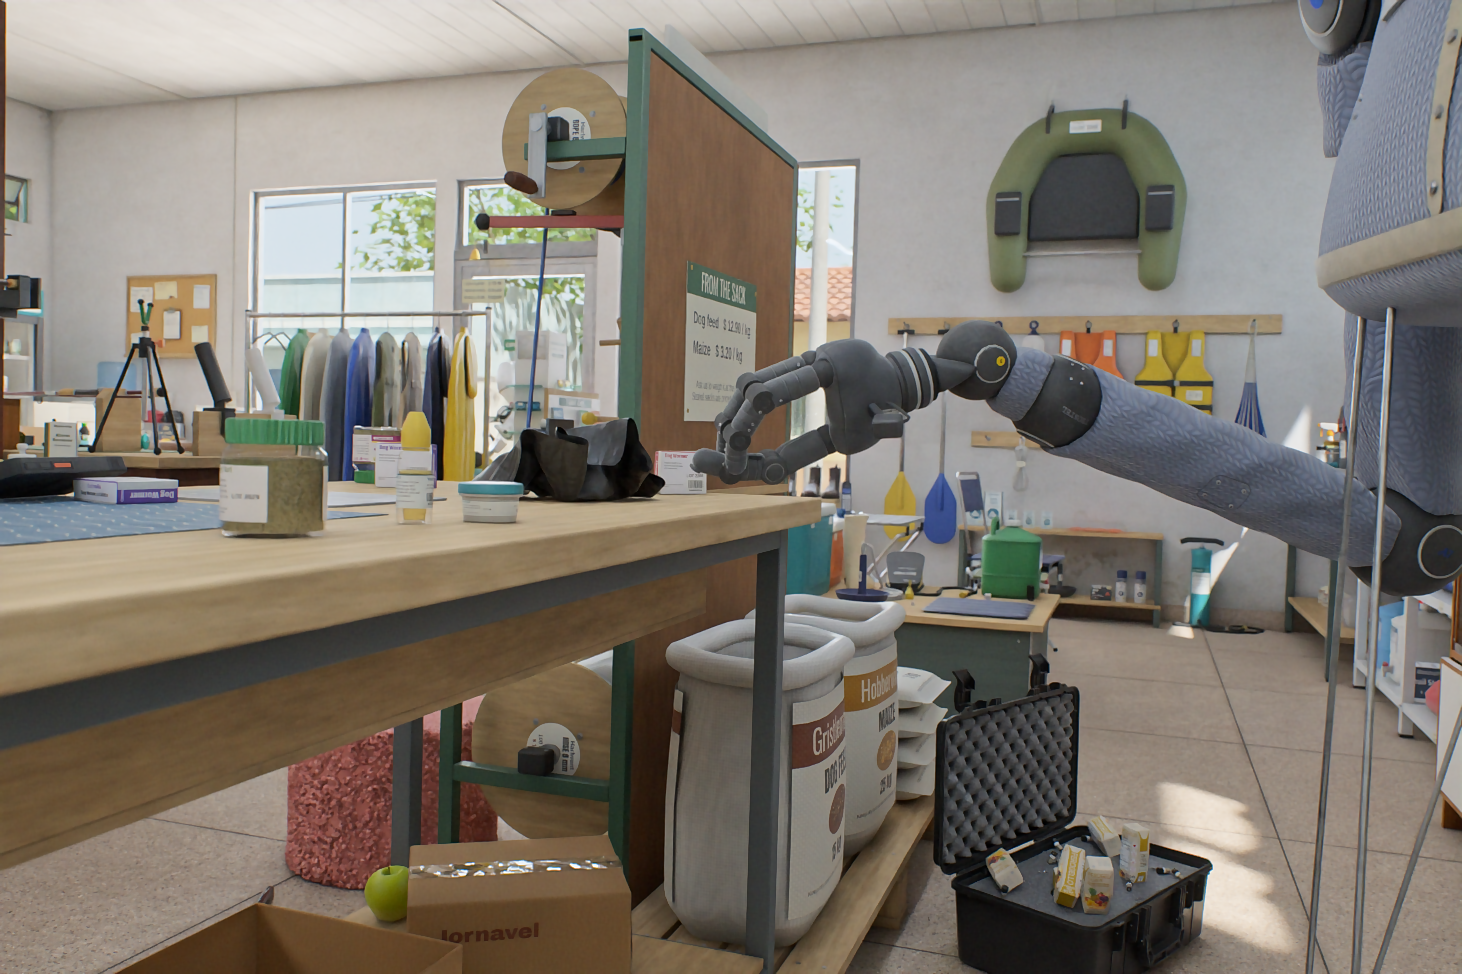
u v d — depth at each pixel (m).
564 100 2.086
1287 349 6.372
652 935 1.906
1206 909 2.427
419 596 0.755
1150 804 3.143
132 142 9.031
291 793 2.482
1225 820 3.025
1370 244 0.945
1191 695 4.589
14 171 9.008
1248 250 6.426
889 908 2.282
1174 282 6.555
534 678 2.153
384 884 1.747
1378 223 0.936
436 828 2.439
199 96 8.744
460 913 1.445
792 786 1.829
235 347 8.746
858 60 7.126
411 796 1.881
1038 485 6.825
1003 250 6.623
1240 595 6.476
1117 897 2.137
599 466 1.420
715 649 2.095
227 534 0.846
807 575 4.245
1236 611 6.474
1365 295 0.991
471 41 7.340
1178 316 6.532
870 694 2.279
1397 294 0.949
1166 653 5.544
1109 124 6.403
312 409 4.990
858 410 1.070
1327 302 6.302
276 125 8.578
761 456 1.097
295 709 0.868
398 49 7.535
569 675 2.129
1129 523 6.662
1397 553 1.188
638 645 2.045
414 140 8.188
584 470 1.371
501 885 1.505
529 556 0.891
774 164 2.679
